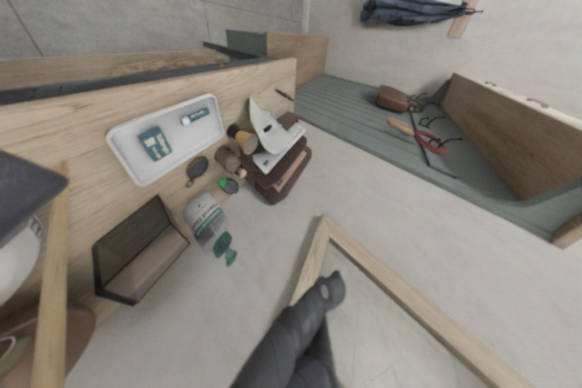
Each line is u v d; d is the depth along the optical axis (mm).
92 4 547
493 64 1059
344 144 677
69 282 191
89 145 178
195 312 249
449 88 1131
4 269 132
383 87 1081
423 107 979
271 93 474
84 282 203
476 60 1101
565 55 887
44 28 482
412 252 348
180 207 298
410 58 1330
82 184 180
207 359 215
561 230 378
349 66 1678
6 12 429
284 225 373
